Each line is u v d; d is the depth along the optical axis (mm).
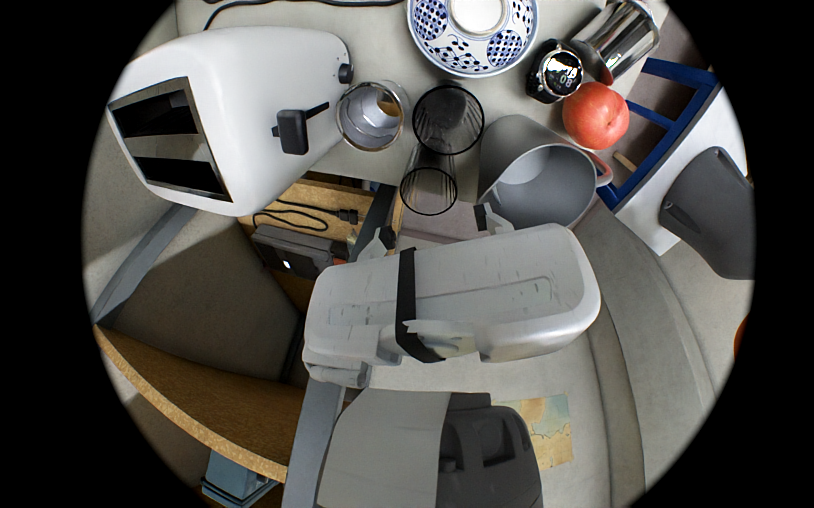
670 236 321
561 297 83
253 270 551
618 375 874
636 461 428
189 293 296
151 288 195
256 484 122
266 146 117
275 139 122
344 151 290
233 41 61
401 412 57
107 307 91
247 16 128
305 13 142
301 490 84
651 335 623
